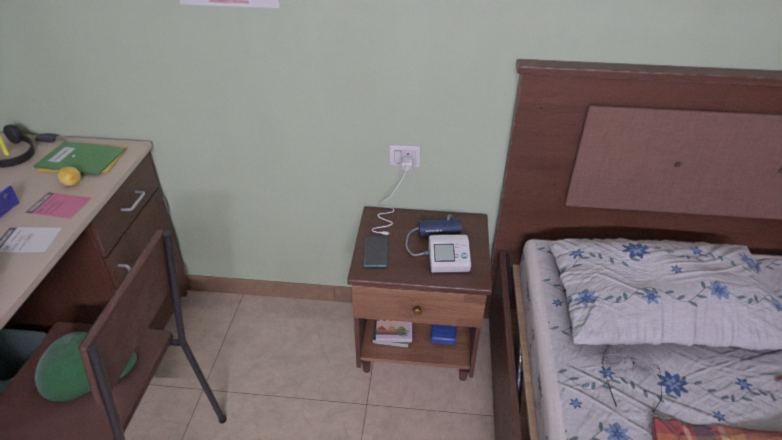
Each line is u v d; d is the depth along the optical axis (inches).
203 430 76.17
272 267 91.86
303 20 66.41
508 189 75.36
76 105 76.69
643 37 63.72
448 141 74.37
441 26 65.22
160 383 81.99
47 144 77.23
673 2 61.14
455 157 75.75
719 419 53.76
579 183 72.91
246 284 94.47
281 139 76.75
